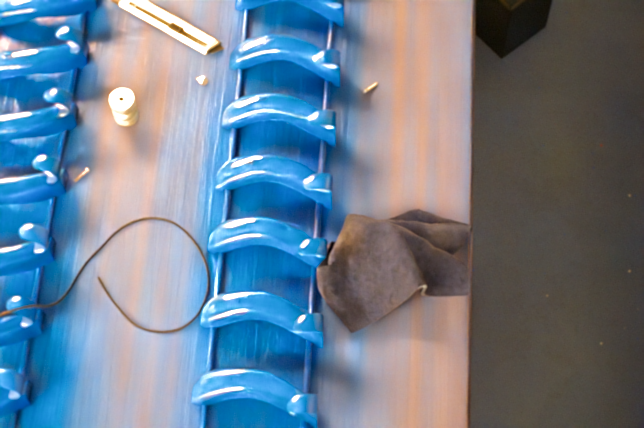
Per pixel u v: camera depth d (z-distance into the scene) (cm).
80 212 171.2
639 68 266.6
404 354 160.8
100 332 163.5
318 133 173.0
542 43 270.2
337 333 162.3
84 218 170.8
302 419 156.6
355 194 170.9
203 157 174.2
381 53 180.6
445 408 157.5
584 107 263.0
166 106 178.0
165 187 172.4
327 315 163.4
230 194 171.1
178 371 160.8
